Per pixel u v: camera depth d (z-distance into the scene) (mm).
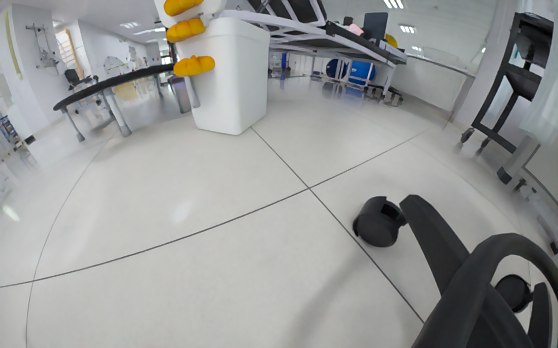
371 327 100
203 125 422
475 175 326
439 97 1268
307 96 892
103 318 76
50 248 101
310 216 217
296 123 497
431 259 84
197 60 244
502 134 669
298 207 230
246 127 429
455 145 552
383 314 108
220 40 235
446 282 62
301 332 105
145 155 331
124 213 194
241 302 127
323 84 1604
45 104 862
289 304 128
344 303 125
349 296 130
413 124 702
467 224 179
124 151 349
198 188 252
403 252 163
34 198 157
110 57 2739
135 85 3471
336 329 104
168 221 195
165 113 617
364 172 304
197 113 397
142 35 4238
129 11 1954
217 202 231
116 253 141
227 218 209
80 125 696
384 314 108
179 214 207
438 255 79
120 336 70
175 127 469
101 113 894
